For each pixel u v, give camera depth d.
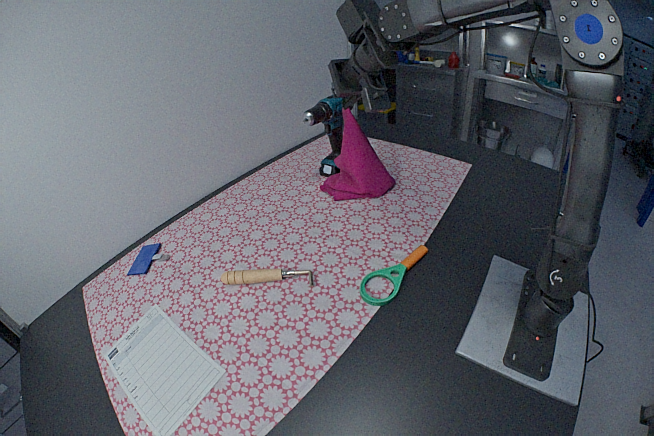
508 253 0.415
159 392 0.266
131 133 0.464
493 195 0.561
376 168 0.584
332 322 0.359
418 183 0.629
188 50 0.490
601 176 0.151
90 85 0.348
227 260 0.478
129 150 0.474
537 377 0.220
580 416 0.514
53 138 0.320
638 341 0.606
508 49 1.467
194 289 0.424
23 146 0.268
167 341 0.336
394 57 0.351
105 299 0.403
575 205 0.185
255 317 0.374
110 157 0.442
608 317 0.797
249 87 0.666
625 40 1.817
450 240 0.463
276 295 0.406
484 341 0.288
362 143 0.560
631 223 1.250
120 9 0.322
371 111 0.421
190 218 0.605
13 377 0.293
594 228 0.172
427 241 0.469
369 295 0.390
